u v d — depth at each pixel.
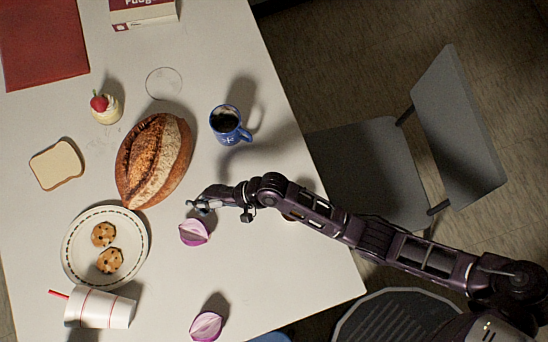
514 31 2.328
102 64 1.504
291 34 2.361
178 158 1.342
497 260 1.037
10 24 1.538
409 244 1.154
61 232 1.367
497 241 2.069
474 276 1.037
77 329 1.297
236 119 1.413
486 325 0.757
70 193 1.397
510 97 2.241
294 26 2.372
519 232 2.077
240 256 1.335
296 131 1.430
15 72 1.494
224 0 1.555
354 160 1.699
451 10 2.369
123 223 1.361
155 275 1.328
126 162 1.325
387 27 2.355
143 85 1.482
